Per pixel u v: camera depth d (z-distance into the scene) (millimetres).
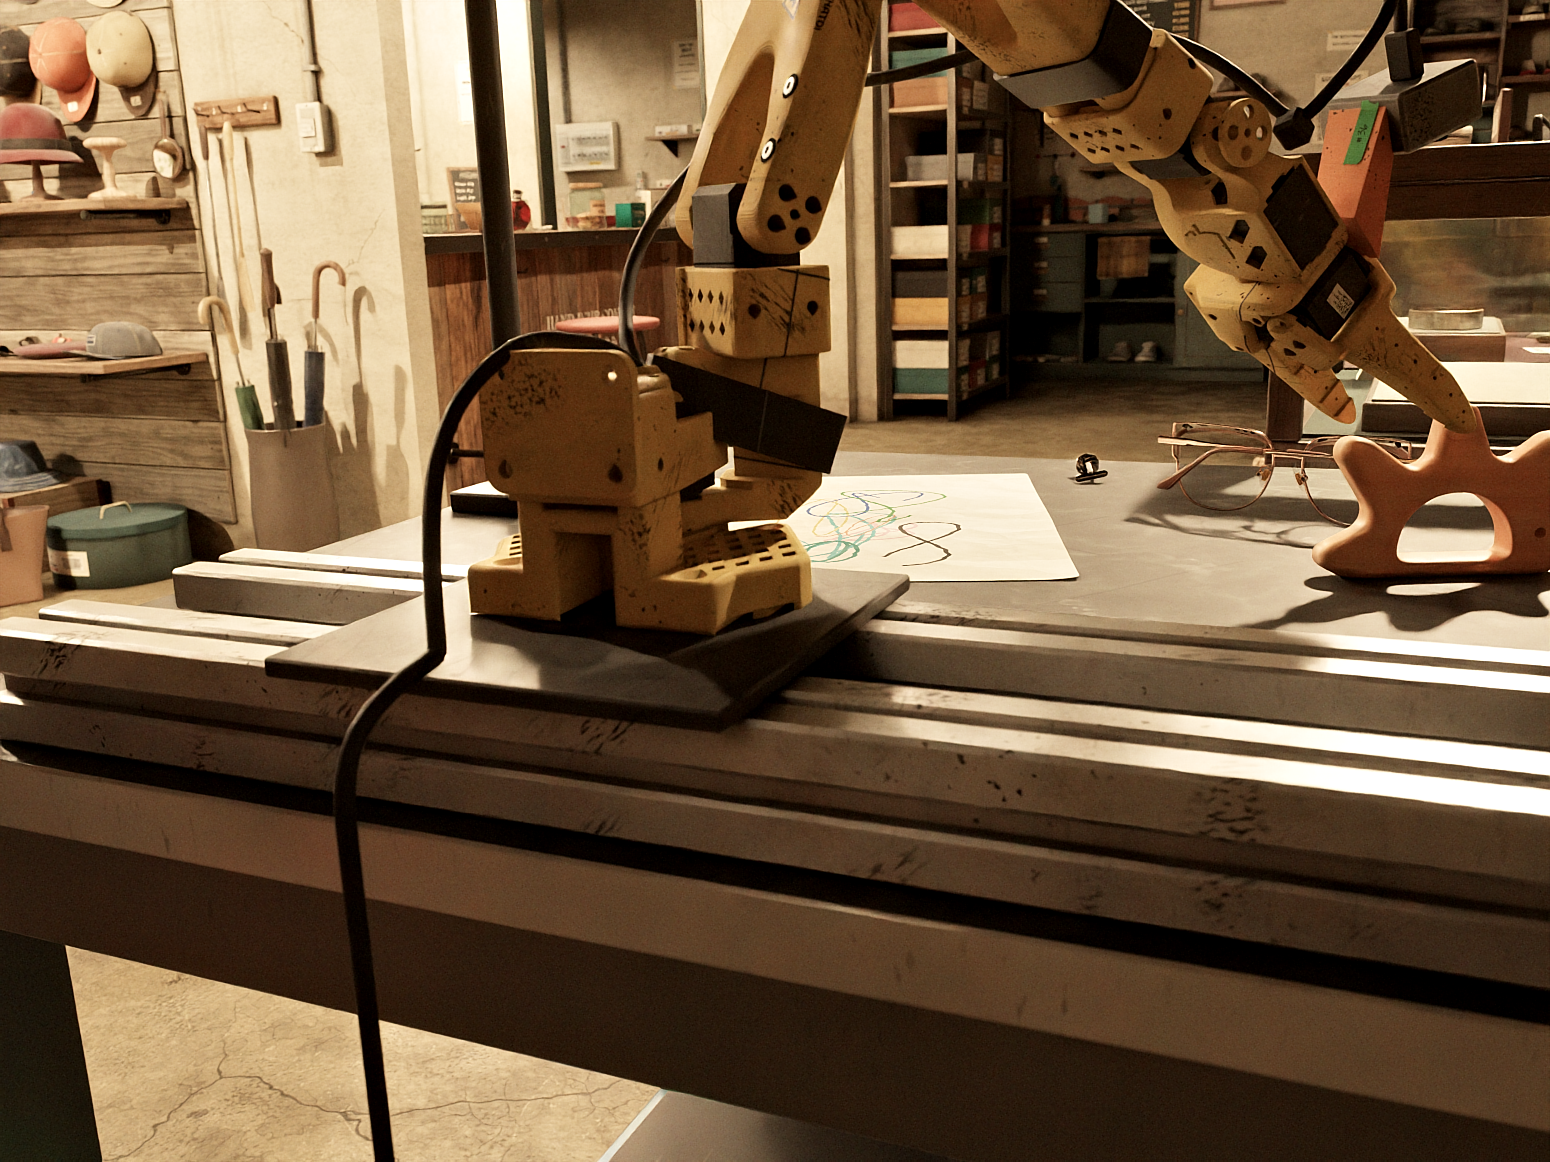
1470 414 566
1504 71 7261
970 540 734
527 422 411
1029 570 668
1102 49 479
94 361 3817
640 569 419
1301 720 389
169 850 445
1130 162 558
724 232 456
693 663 391
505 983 414
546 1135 1497
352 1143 1494
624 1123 1513
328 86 3672
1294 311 557
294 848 422
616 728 379
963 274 6549
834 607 442
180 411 4137
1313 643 410
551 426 408
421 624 438
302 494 3740
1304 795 309
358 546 770
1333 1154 324
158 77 3872
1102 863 333
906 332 6967
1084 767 328
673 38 9101
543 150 6999
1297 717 389
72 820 460
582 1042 408
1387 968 312
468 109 7089
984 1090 358
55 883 487
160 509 4121
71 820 460
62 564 3927
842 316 6527
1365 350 558
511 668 391
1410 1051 301
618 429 400
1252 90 526
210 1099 1579
